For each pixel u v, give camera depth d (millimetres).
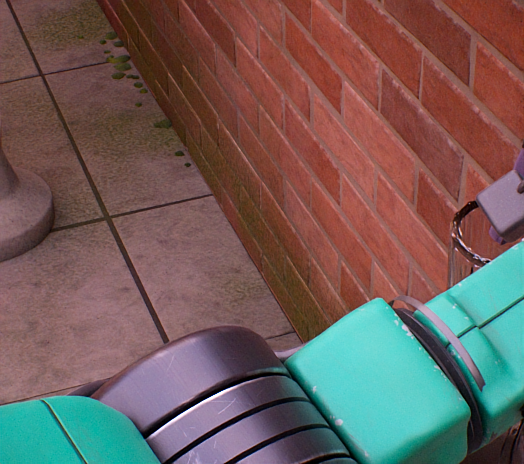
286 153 2033
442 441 444
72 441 355
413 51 1490
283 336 2181
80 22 3143
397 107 1571
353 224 1812
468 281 472
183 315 2228
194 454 393
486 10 1294
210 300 2261
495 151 1345
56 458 346
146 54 2828
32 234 2377
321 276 2000
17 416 349
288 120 1985
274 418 406
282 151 2050
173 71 2632
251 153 2224
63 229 2444
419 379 440
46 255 2377
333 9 1707
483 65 1329
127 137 2703
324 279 1990
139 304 2258
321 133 1860
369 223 1753
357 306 1870
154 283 2302
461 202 1462
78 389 418
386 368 442
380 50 1582
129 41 2971
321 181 1903
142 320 2222
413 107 1525
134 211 2487
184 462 393
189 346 413
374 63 1607
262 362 424
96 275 2326
